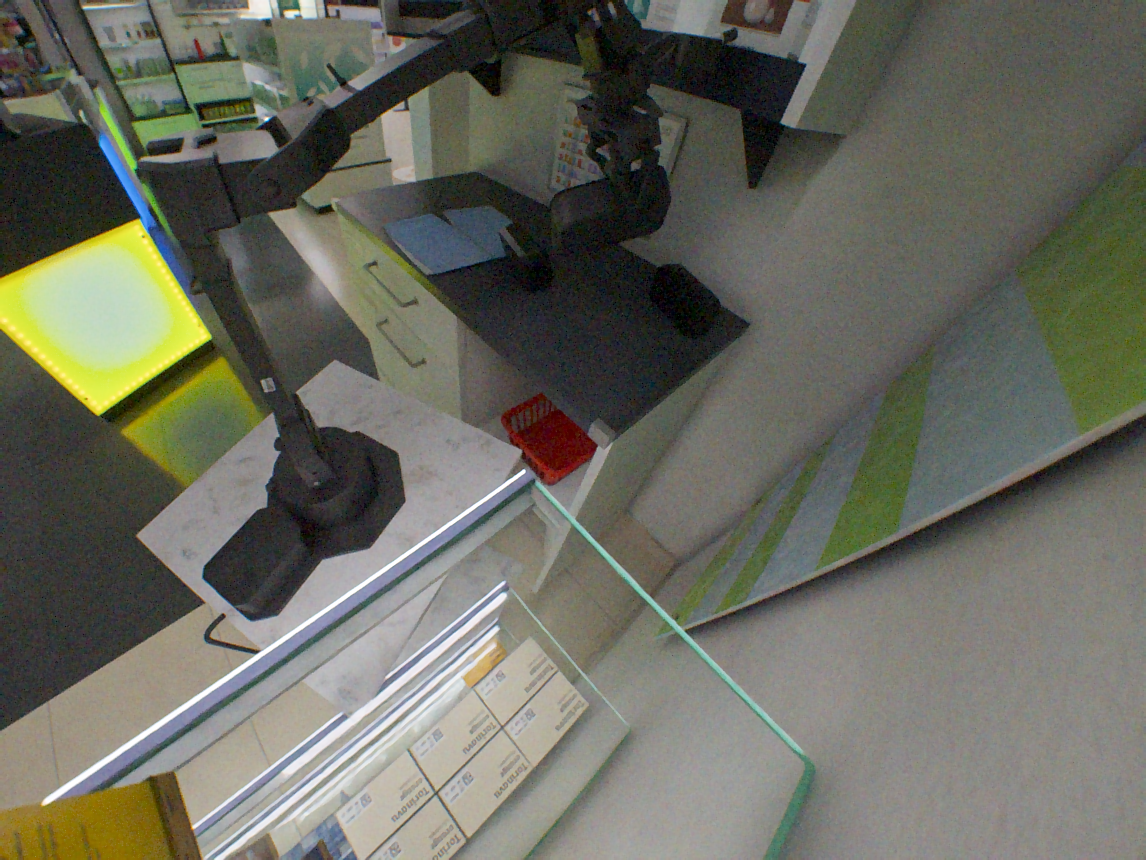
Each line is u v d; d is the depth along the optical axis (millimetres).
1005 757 99
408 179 3365
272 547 412
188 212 201
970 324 362
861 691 181
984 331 316
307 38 1903
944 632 162
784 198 523
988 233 363
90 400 1224
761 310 638
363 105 220
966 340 344
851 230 476
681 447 956
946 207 383
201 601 986
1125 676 83
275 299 1954
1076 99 261
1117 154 256
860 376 556
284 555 409
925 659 160
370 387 662
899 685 162
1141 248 167
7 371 1402
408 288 715
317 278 2123
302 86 2057
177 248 2229
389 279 773
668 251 725
